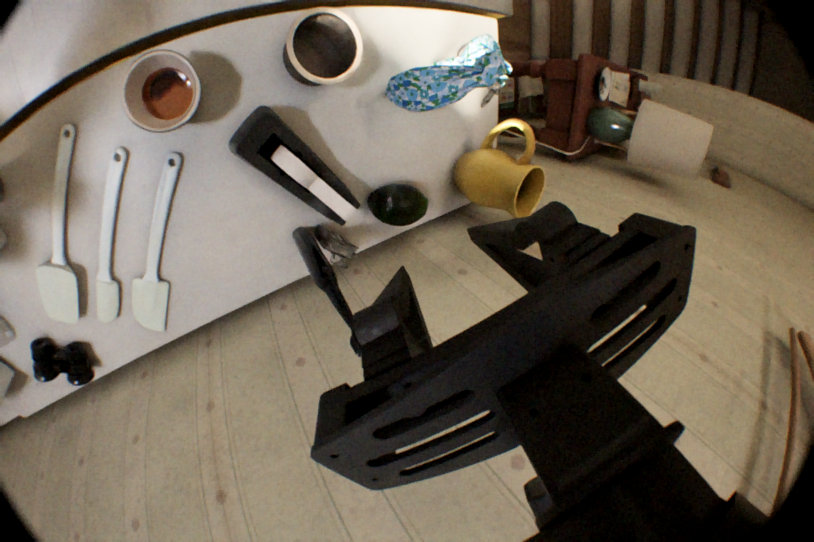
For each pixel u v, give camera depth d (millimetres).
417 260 405
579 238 81
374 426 61
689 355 189
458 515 145
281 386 256
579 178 596
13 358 135
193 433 209
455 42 311
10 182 98
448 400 85
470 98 377
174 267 265
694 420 138
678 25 835
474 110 394
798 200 348
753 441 86
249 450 198
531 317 53
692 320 220
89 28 103
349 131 309
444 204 468
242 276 325
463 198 488
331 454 65
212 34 172
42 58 81
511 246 118
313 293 375
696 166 381
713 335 193
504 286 334
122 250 216
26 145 100
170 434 205
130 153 182
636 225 71
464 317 303
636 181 558
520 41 1228
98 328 225
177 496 151
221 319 352
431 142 384
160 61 139
